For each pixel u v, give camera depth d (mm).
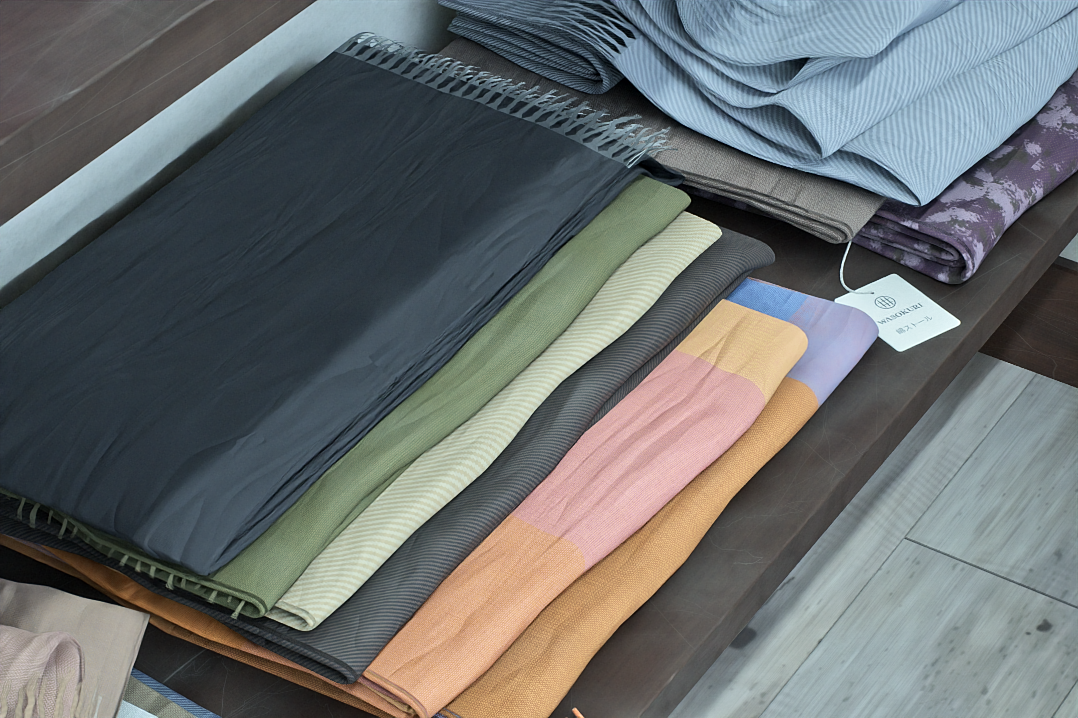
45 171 640
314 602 1062
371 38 1338
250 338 1145
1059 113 1414
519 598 1104
